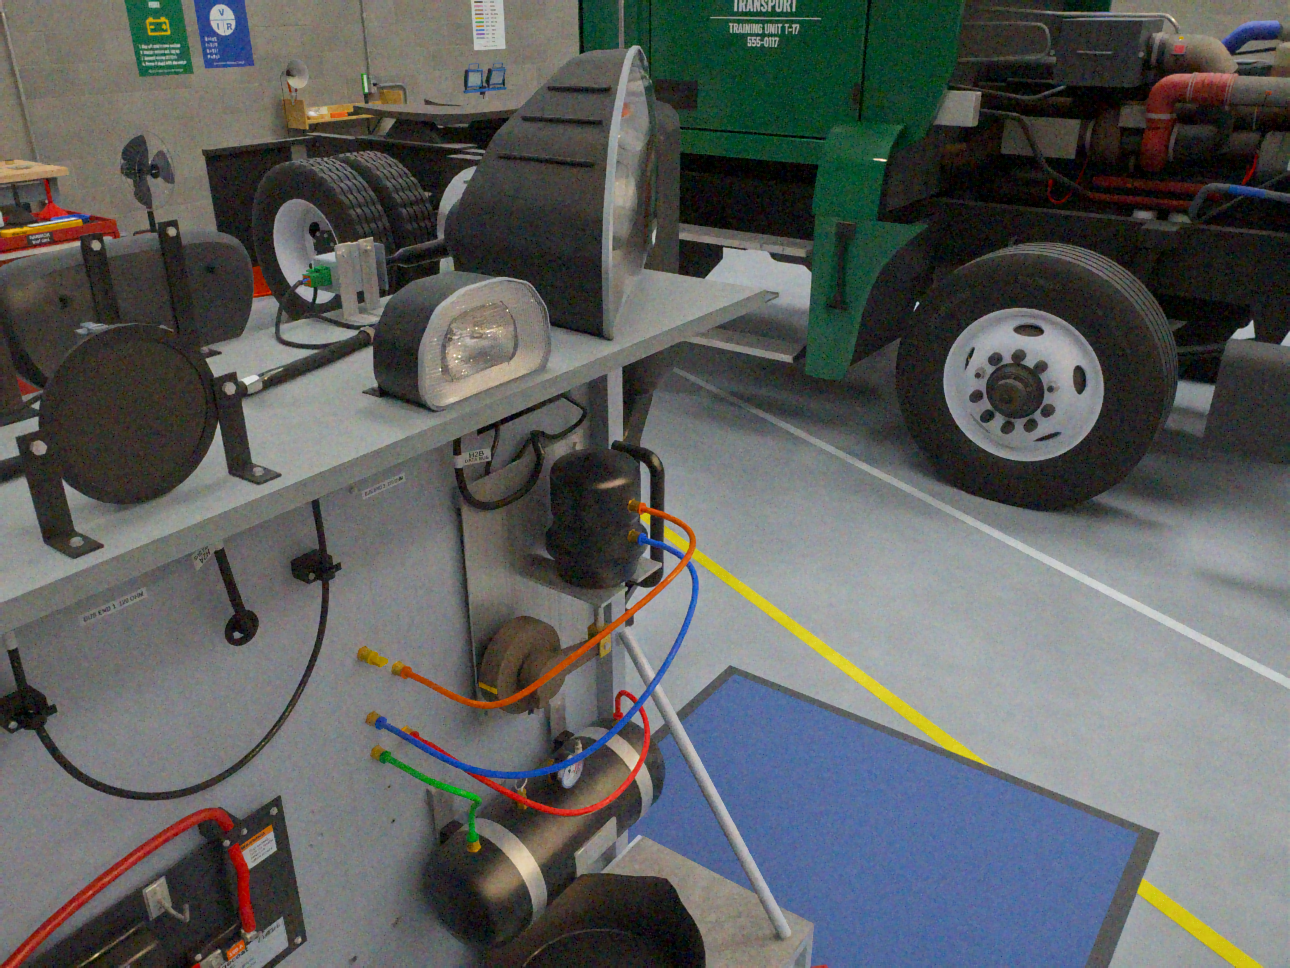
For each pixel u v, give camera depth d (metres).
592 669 1.972
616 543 1.602
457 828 1.680
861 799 2.674
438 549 1.545
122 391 0.852
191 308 1.265
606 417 1.748
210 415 0.920
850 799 2.675
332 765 1.476
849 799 2.675
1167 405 3.829
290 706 1.326
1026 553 3.861
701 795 2.688
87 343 0.818
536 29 10.645
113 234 4.689
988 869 2.460
